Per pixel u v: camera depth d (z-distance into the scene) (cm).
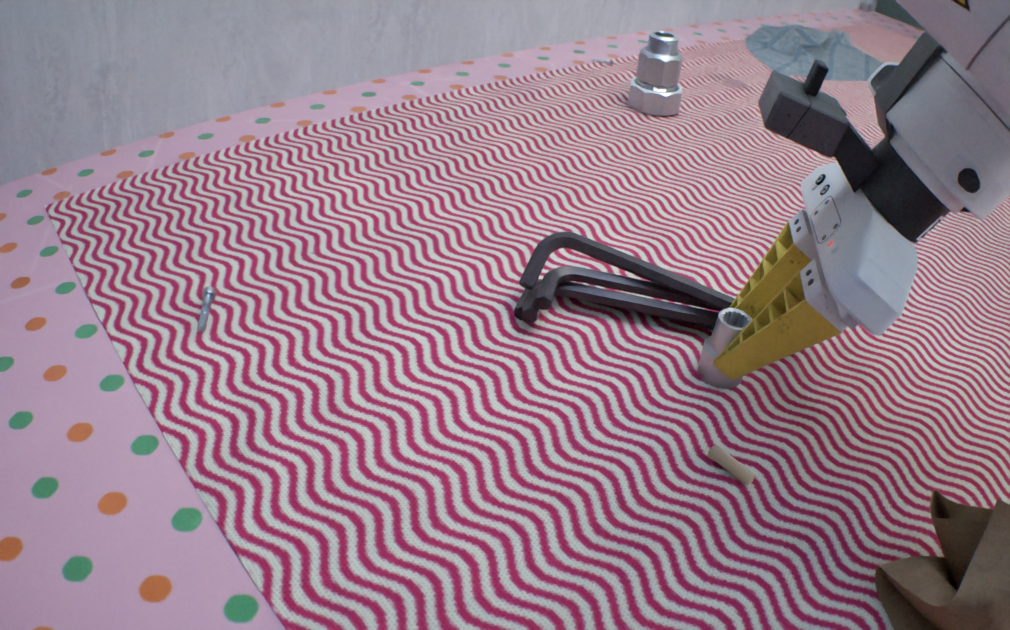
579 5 103.7
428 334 52.7
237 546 38.3
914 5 29.2
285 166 71.4
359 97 85.9
